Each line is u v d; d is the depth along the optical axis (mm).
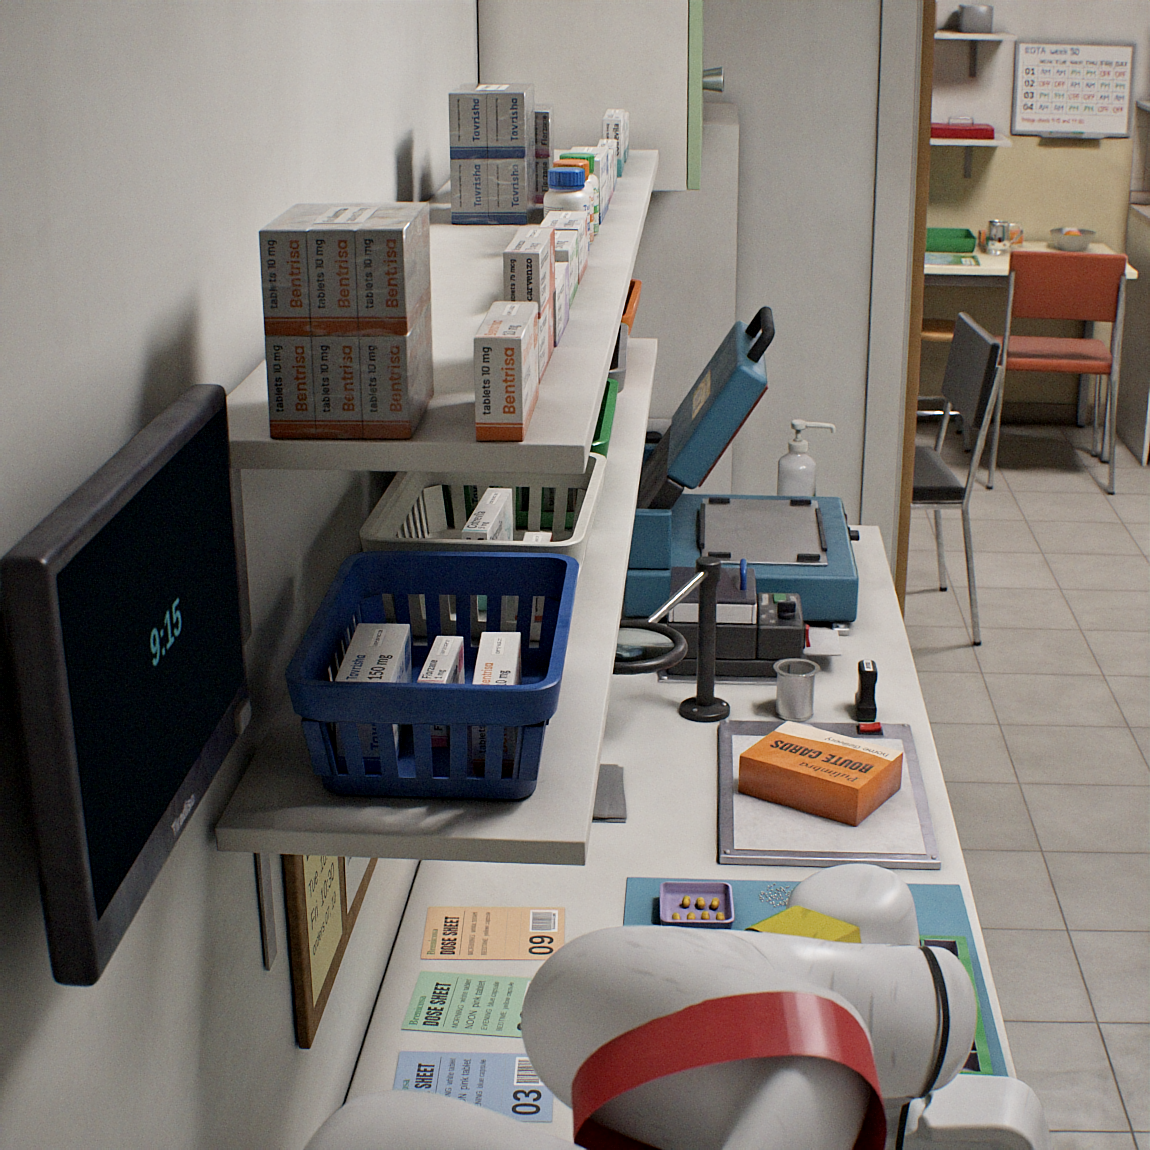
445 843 1139
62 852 776
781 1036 672
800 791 2107
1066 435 6961
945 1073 894
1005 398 7104
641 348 2414
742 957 784
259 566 1281
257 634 1279
